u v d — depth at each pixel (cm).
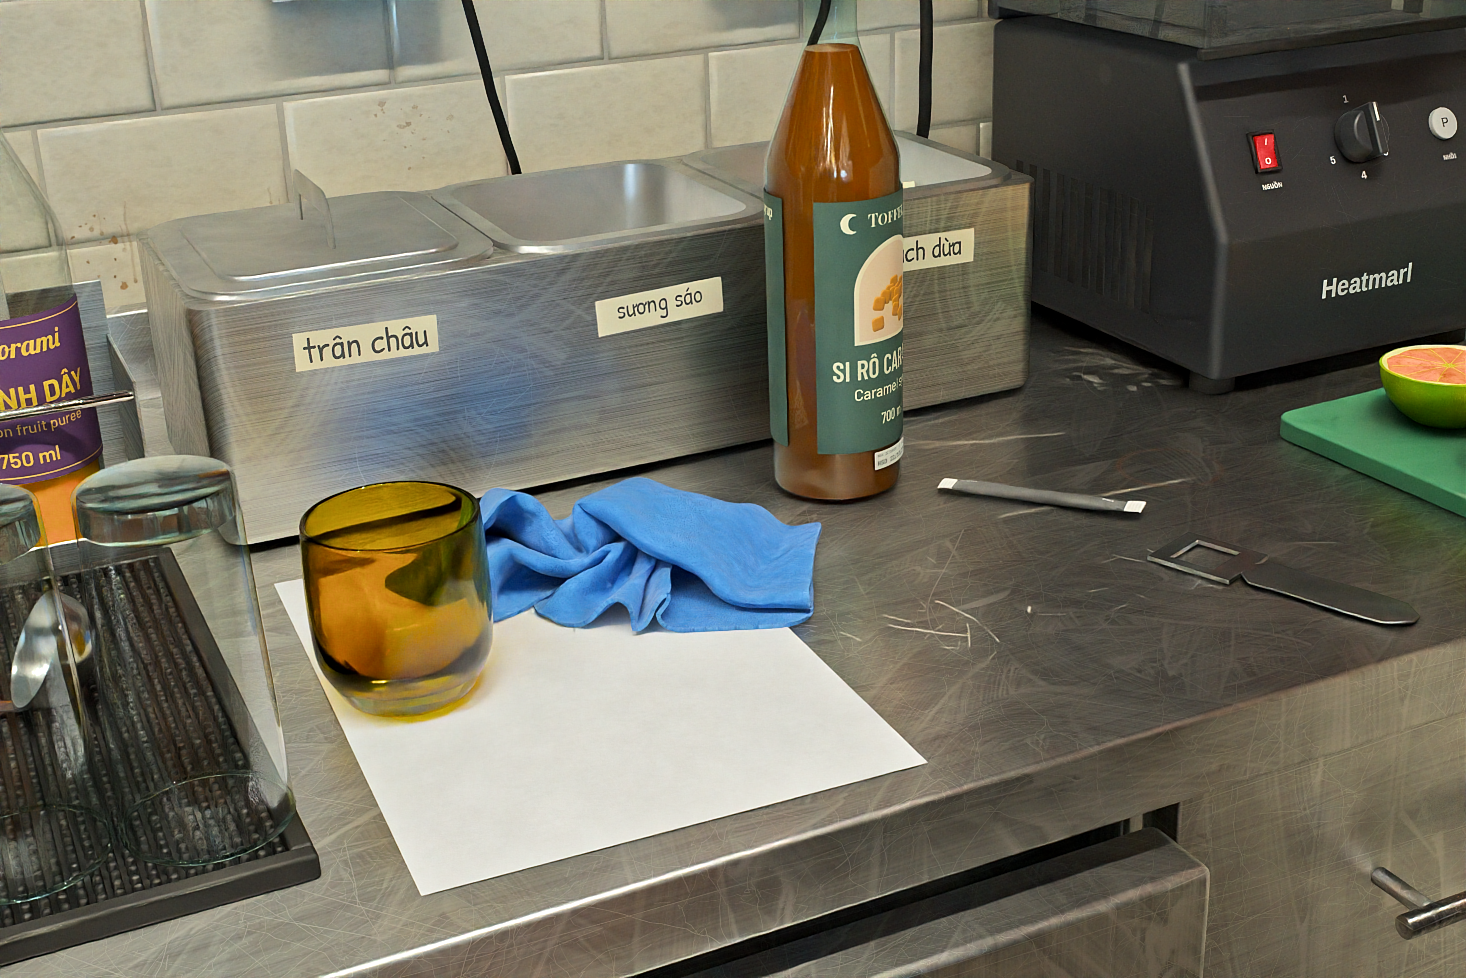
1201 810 83.5
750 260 103.3
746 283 103.7
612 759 76.2
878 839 72.3
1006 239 110.3
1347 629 84.8
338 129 121.9
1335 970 91.5
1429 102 115.8
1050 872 78.9
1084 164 119.6
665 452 105.1
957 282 109.8
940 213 107.7
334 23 119.5
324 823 72.7
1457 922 94.5
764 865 70.3
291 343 93.6
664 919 69.1
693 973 74.9
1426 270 116.5
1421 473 98.3
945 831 73.7
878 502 100.4
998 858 75.5
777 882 70.9
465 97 124.9
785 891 71.2
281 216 105.2
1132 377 117.6
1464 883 93.7
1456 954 95.4
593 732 78.3
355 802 74.1
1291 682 80.4
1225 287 110.0
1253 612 86.7
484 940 65.9
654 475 105.1
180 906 67.0
